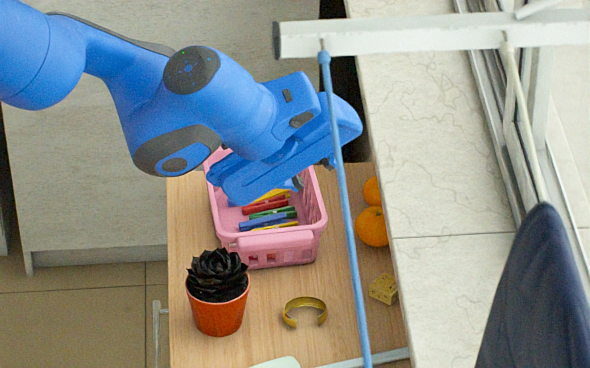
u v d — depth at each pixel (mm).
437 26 1168
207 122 1986
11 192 3765
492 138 2367
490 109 2414
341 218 2472
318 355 2240
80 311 3495
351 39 1166
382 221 2390
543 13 1181
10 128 3313
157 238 3518
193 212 2486
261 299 2331
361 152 3622
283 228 2330
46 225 3474
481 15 1179
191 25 3195
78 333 3442
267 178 2151
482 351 1160
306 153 2135
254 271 2378
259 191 2168
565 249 1026
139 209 3466
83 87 3265
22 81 1809
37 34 1806
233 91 1967
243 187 2150
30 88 1822
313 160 2151
